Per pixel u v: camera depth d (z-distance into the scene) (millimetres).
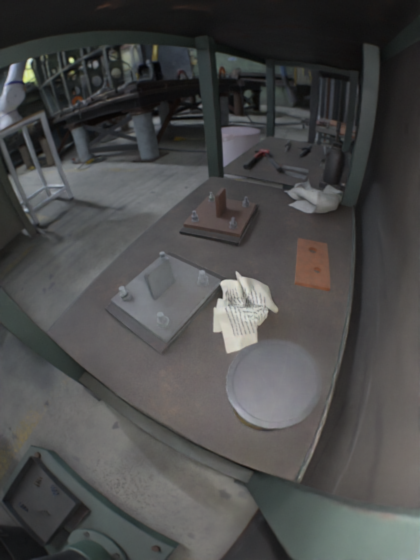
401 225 298
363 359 318
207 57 524
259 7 214
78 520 299
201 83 613
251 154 1085
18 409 565
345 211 671
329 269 502
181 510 386
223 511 379
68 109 1805
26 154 3121
